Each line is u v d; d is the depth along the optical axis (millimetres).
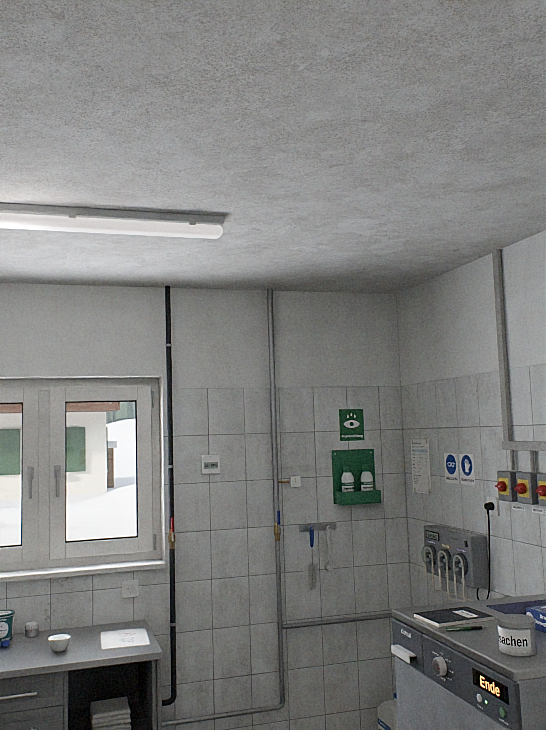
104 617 3721
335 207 2653
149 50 1546
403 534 4231
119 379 3988
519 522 3229
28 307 3768
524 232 3084
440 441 3878
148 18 1430
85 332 3836
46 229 2569
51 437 3839
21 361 3732
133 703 3667
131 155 2110
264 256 3349
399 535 4224
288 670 3962
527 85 1761
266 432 4060
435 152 2160
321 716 3988
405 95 1788
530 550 3157
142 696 3583
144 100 1771
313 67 1637
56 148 2046
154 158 2137
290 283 3969
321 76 1679
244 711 3814
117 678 3691
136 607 3770
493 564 3421
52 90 1710
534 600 2660
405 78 1703
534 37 1548
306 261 3472
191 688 3808
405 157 2191
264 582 3972
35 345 3759
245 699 3881
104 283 3826
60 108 1803
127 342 3893
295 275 3772
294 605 4007
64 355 3794
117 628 3617
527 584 3179
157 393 4039
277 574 3937
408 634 2460
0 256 3212
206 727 3811
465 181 2422
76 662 3101
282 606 3987
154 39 1505
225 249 3201
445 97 1807
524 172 2358
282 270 3647
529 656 2020
